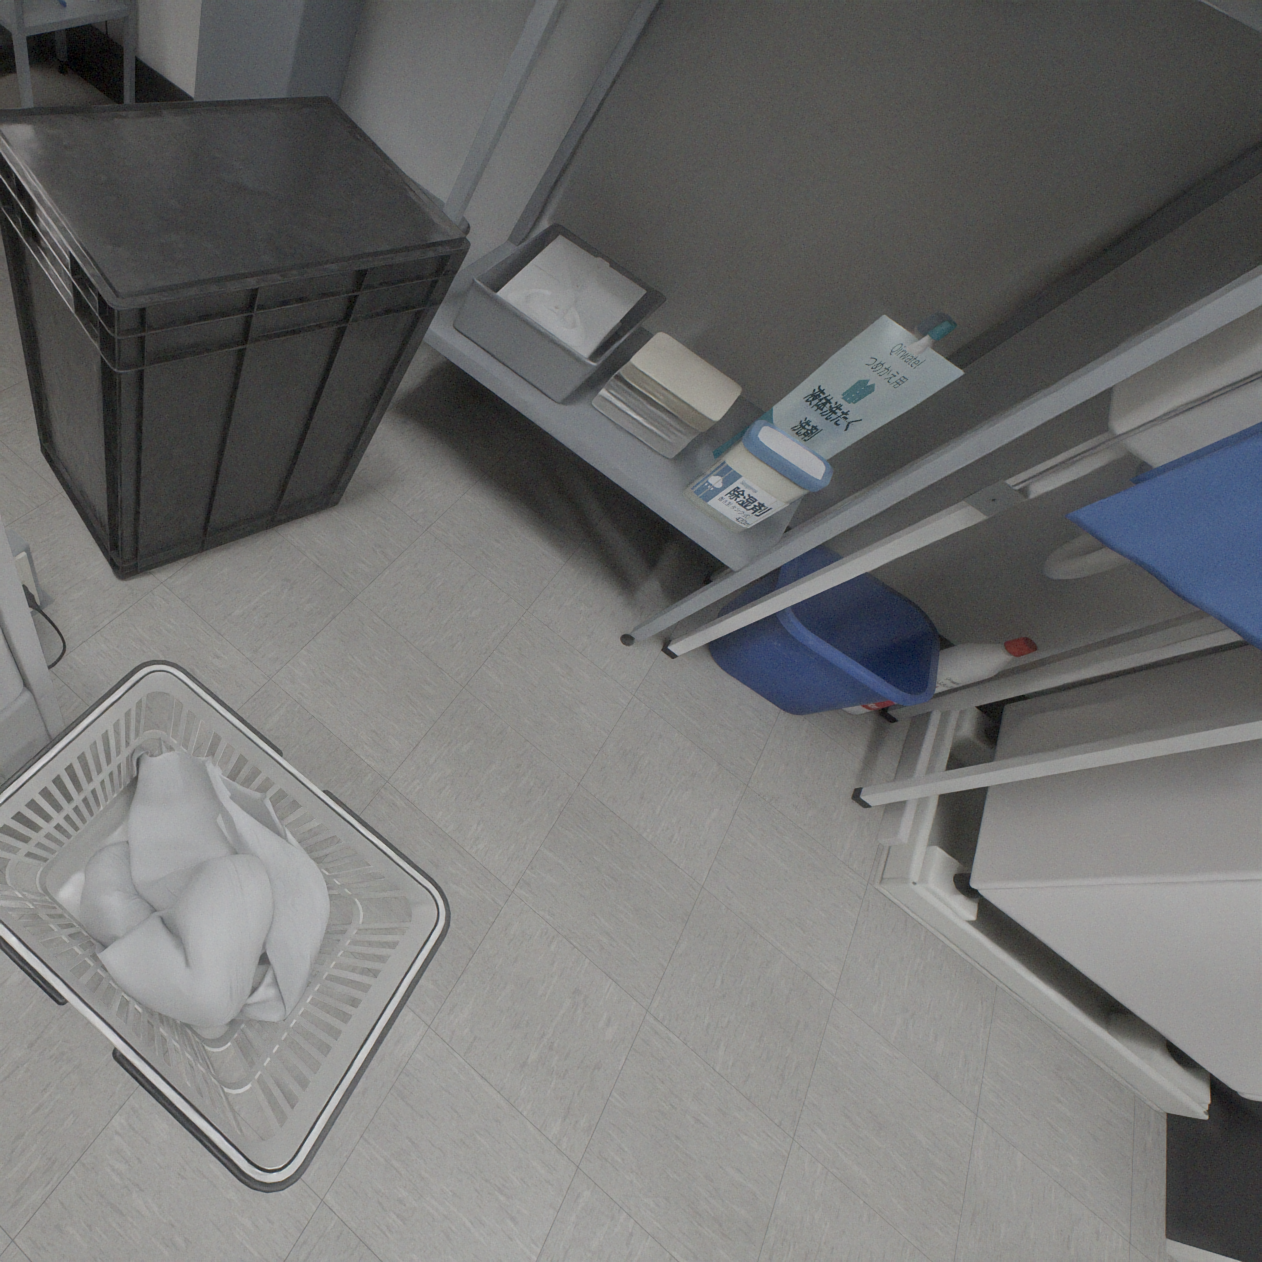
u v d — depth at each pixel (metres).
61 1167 0.603
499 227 1.080
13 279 0.701
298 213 0.596
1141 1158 0.835
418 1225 0.641
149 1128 0.630
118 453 0.645
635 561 1.128
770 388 0.979
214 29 0.946
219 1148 0.402
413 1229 0.639
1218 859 0.666
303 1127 0.418
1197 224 0.652
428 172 1.097
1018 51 0.654
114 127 0.594
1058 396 0.551
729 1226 0.699
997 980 0.898
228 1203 0.617
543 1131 0.702
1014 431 0.582
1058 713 0.936
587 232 1.002
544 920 0.807
